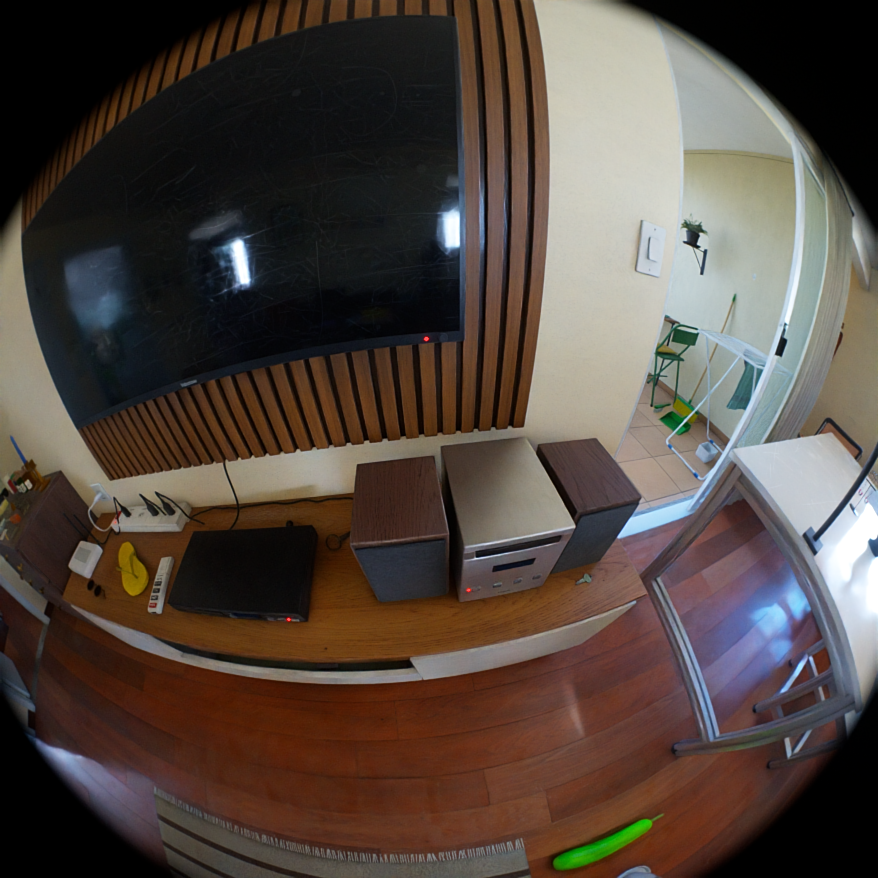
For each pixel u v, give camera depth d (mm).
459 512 414
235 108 114
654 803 300
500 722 680
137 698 504
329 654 428
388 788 507
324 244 293
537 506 416
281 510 687
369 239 300
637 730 558
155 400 443
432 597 520
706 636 743
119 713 395
